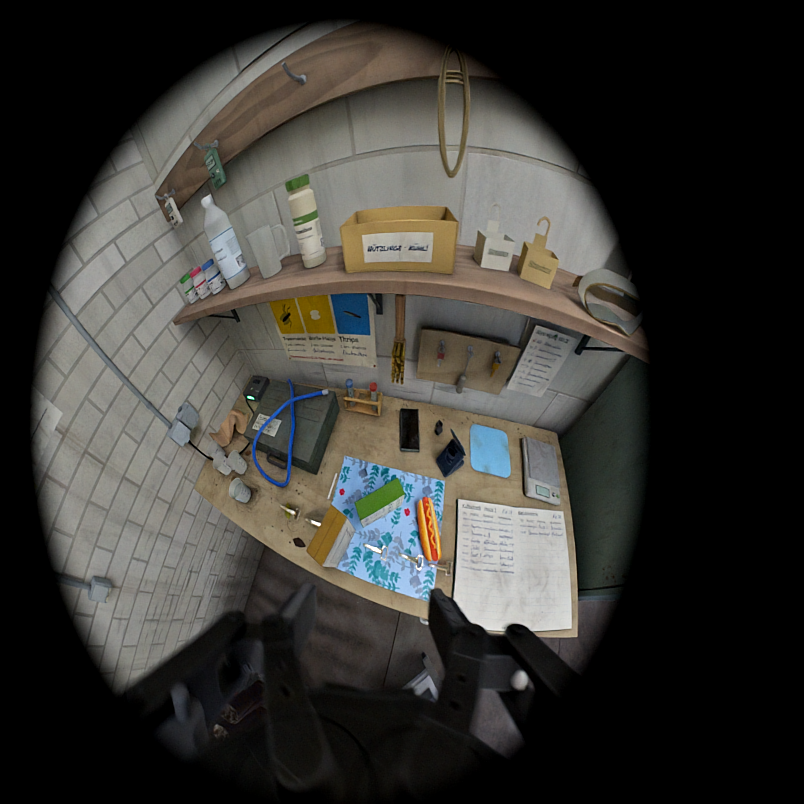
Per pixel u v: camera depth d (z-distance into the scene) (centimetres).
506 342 45.4
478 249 26.3
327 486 64.9
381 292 30.2
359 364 71.2
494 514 46.7
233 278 44.5
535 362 41.3
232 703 59.5
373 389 66.0
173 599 65.7
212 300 48.5
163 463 64.2
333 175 33.7
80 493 32.0
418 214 29.9
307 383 97.5
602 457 31.5
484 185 24.7
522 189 21.2
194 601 77.7
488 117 16.0
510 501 47.8
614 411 27.9
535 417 56.7
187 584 74.3
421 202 32.4
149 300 49.8
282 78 17.6
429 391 71.9
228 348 91.6
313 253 35.6
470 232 32.3
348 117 24.3
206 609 85.1
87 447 34.8
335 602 113.2
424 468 60.5
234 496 65.1
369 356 66.8
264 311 71.6
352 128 25.8
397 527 53.8
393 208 30.7
